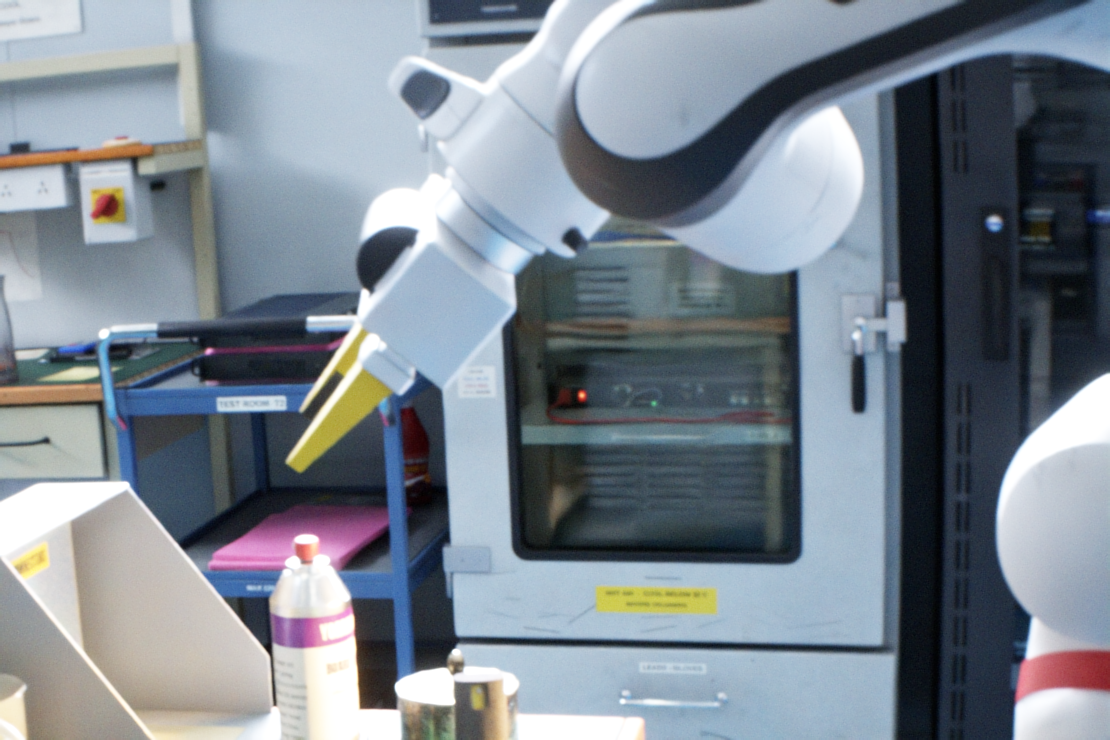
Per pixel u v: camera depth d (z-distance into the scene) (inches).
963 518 112.62
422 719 61.60
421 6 114.30
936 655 132.76
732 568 119.40
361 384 36.84
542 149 34.86
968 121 105.08
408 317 35.63
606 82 30.15
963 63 105.11
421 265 35.13
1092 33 27.88
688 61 29.49
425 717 61.53
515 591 124.46
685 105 29.53
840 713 120.04
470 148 35.57
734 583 119.66
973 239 107.20
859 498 115.42
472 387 121.06
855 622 117.92
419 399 153.68
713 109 29.44
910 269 138.11
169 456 162.07
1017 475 32.30
